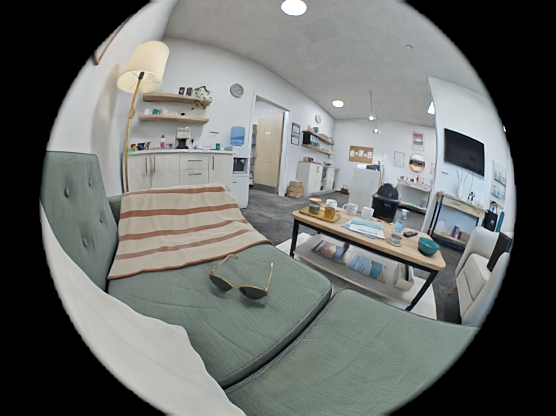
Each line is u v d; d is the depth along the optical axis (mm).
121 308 55
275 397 62
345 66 1601
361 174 2498
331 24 706
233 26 825
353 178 2632
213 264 350
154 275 243
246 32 997
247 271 341
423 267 390
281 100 2593
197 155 1386
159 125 1244
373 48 887
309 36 1051
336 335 173
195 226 522
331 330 186
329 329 189
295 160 3437
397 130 3109
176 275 273
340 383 74
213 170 1583
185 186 606
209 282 282
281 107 2688
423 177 2785
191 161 1354
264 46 1367
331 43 1107
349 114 3822
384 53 877
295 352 150
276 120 3134
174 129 1420
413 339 98
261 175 3794
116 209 334
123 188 899
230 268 346
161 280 238
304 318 230
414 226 1918
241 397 57
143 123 1065
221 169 1657
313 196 3751
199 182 1490
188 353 82
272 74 2200
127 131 447
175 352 64
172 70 1007
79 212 93
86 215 123
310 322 251
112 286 141
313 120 3597
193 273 298
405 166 3185
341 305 248
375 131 3087
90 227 133
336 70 1803
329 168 4119
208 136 1818
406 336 115
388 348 109
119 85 265
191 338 137
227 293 260
